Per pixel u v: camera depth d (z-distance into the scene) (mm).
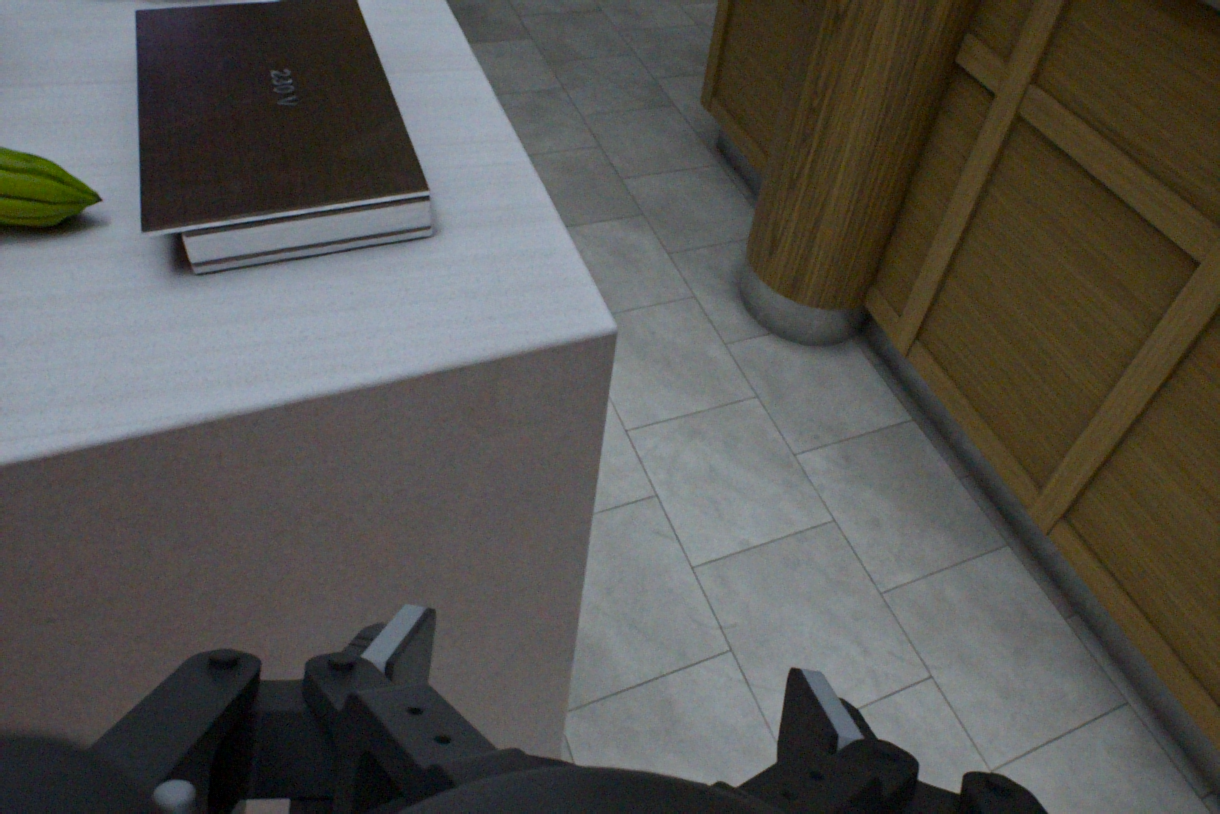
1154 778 1268
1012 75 1306
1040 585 1478
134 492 348
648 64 2590
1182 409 1163
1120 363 1240
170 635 418
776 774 119
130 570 377
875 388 1759
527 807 63
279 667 474
